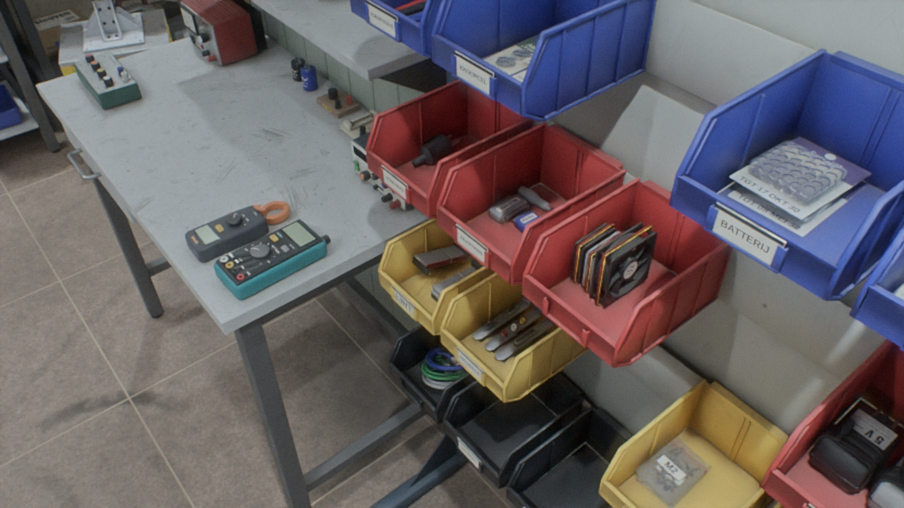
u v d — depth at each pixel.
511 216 1.011
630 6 0.763
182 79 1.762
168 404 2.040
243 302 1.219
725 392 0.974
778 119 0.677
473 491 1.841
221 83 1.747
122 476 1.877
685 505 0.966
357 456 1.717
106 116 1.643
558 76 0.747
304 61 1.731
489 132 1.129
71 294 2.356
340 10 1.252
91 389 2.079
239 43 1.791
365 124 1.592
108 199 1.958
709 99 0.789
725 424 0.992
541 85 0.738
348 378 2.102
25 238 2.557
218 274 1.238
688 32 0.773
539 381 1.112
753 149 0.677
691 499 0.972
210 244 1.278
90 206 2.685
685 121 0.847
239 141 1.567
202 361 2.151
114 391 2.074
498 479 1.210
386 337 2.202
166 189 1.446
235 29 1.765
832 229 0.637
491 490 1.842
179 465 1.900
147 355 2.169
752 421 0.946
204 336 2.222
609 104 0.930
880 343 0.754
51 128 2.871
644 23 0.795
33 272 2.431
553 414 1.357
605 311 0.895
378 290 2.108
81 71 1.703
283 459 1.526
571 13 0.886
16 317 2.284
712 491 0.980
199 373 2.119
